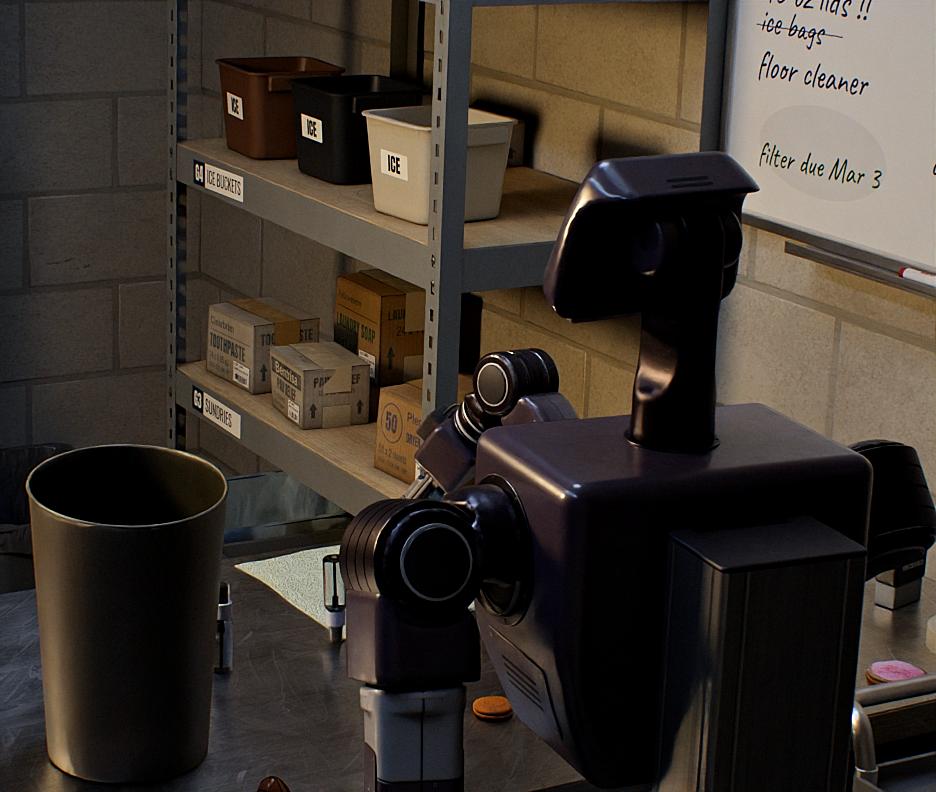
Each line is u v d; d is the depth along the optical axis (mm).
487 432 1943
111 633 2272
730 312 3360
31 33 4654
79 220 4811
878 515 2011
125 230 4870
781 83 3177
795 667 1791
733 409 2025
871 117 3023
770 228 3226
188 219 4938
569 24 3640
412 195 3270
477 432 2483
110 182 4826
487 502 1876
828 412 3192
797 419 3252
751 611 1759
